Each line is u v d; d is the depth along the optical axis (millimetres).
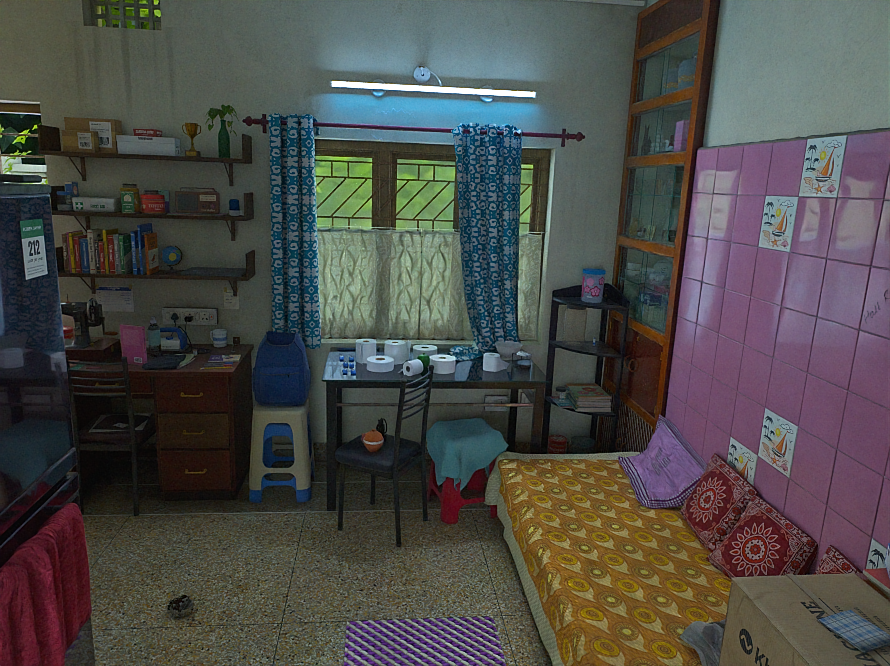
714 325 2860
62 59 3454
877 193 1941
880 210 1929
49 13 3399
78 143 3379
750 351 2584
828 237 2148
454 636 2536
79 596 1225
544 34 3675
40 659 1061
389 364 3458
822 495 2159
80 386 3192
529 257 4094
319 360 3971
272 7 3501
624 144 3863
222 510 3439
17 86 3461
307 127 3504
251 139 3632
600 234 3972
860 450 1995
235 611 2643
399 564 3013
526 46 3680
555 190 3883
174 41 3490
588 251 3989
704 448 2932
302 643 2476
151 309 3798
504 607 2733
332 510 3474
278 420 3467
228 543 3131
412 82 3661
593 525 2718
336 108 3651
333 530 3284
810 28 2295
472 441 3335
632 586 2309
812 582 1487
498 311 3871
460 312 4023
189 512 3405
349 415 4071
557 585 2307
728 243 2755
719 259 2825
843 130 2126
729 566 2378
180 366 3350
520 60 3694
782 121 2446
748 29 2679
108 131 3443
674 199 3935
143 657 2373
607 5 3675
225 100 3582
